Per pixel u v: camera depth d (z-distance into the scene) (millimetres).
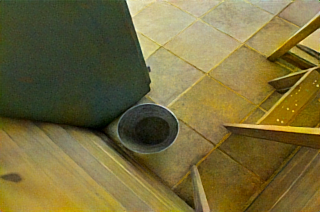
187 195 838
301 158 800
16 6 241
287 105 677
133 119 862
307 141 478
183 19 1189
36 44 305
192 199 832
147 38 1148
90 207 321
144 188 601
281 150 891
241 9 1201
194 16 1195
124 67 588
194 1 1240
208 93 1006
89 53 416
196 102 991
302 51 954
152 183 715
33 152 351
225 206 818
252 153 890
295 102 683
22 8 248
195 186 584
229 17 1182
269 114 663
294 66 1046
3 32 255
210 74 1045
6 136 336
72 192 324
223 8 1209
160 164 887
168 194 732
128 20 425
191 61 1080
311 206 567
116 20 393
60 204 276
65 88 457
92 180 411
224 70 1051
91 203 333
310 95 695
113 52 479
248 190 837
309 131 442
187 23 1176
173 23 1180
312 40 914
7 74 312
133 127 905
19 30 268
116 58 512
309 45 911
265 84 1013
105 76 548
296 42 849
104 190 408
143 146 815
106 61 489
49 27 298
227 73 1044
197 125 947
